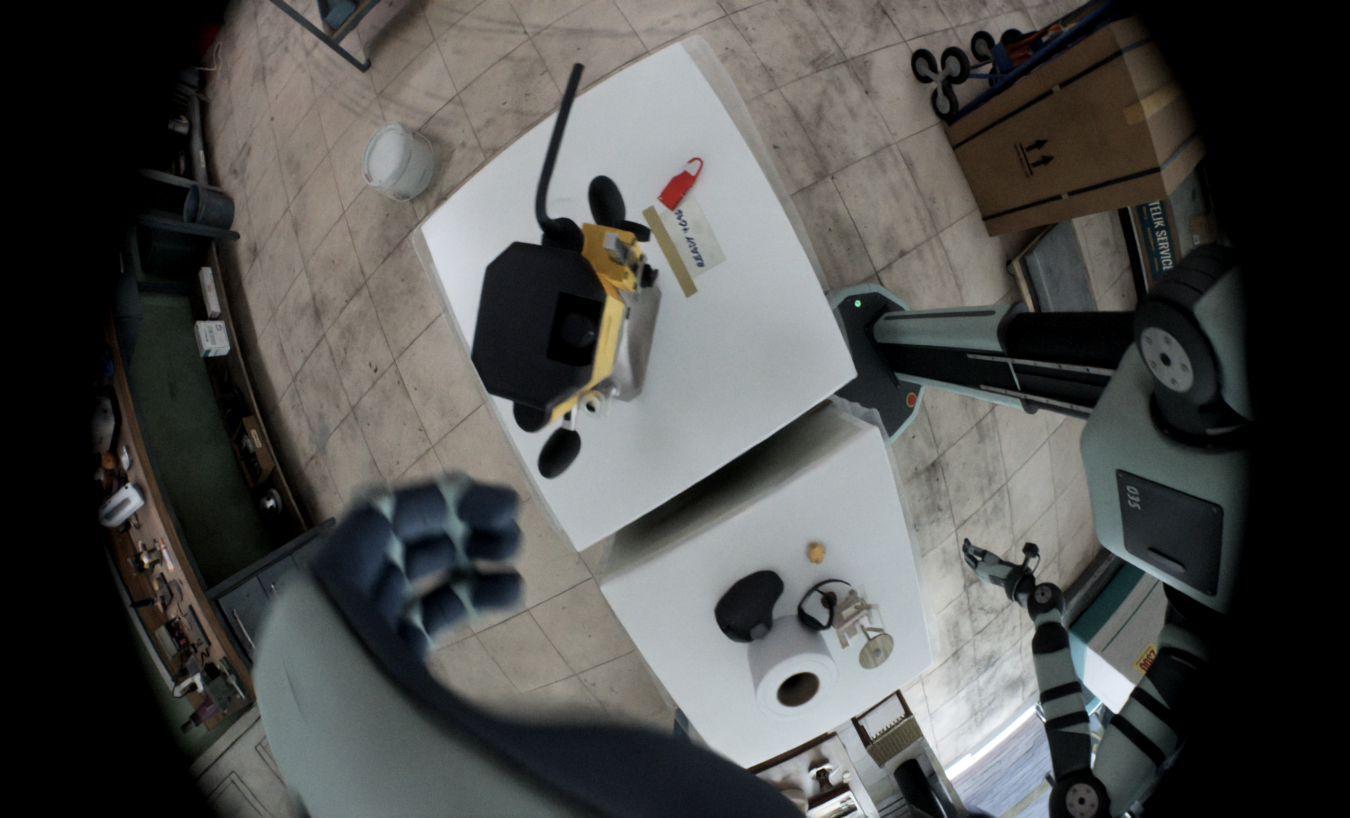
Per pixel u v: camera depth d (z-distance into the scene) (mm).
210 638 698
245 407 1283
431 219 542
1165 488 187
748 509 616
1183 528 173
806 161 1308
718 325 568
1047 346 458
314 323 1399
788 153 1305
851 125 1278
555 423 590
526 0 1189
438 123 1276
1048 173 859
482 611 98
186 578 664
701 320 567
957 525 1519
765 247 551
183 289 1144
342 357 1424
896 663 666
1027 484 1492
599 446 594
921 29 1179
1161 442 187
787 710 556
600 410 426
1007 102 871
